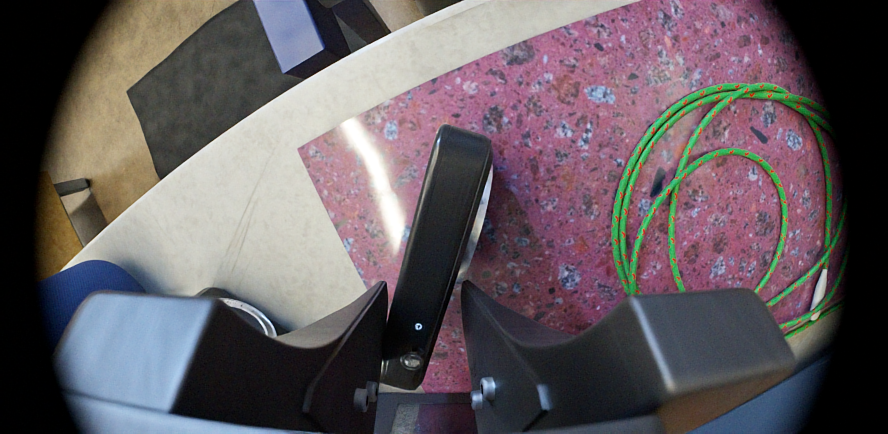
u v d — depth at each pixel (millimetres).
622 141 160
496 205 173
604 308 188
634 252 171
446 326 195
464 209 110
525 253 180
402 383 132
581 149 162
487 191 120
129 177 1087
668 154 160
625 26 142
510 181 169
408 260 116
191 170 176
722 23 136
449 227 112
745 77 143
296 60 174
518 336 73
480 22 148
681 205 168
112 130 1031
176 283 200
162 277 199
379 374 122
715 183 162
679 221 170
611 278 182
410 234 114
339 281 192
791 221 165
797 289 179
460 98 158
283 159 172
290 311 200
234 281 196
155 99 982
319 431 58
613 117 157
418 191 173
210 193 180
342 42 215
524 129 161
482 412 103
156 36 924
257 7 165
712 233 171
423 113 161
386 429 183
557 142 162
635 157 158
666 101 152
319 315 200
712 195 165
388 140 166
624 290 184
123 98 993
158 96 979
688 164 161
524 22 147
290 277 193
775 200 162
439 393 210
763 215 166
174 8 895
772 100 145
